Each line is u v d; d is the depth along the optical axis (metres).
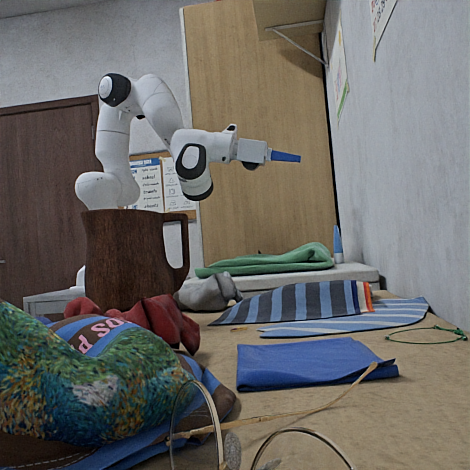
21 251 2.930
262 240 1.692
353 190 1.227
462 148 0.439
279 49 1.708
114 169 1.462
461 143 0.441
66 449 0.207
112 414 0.199
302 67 1.694
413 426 0.229
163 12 2.850
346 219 1.450
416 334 0.437
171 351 0.220
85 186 1.341
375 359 0.342
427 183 0.562
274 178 1.694
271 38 1.662
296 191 1.681
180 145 1.217
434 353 0.363
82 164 2.892
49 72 2.944
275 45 1.711
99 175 1.374
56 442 0.204
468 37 0.402
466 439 0.210
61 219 2.899
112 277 0.575
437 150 0.513
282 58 1.705
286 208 1.684
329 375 0.317
